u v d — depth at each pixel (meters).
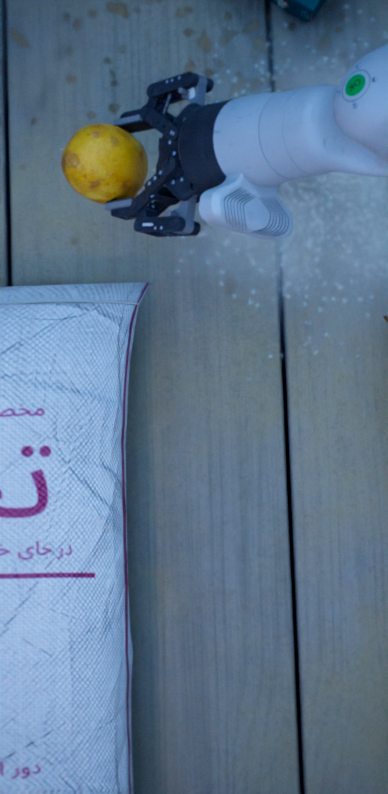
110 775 1.597
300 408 1.762
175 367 1.768
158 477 1.752
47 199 1.793
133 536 1.743
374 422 1.760
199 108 1.584
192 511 1.747
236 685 1.722
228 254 1.784
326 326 1.774
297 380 1.766
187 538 1.743
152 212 1.652
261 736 1.715
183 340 1.772
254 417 1.760
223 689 1.722
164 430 1.759
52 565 1.603
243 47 1.816
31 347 1.650
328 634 1.729
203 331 1.773
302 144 1.481
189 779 1.709
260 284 1.780
